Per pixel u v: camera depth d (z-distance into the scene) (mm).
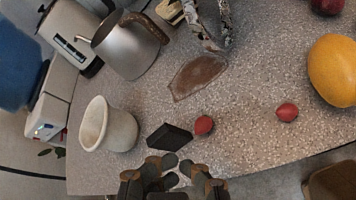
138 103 244
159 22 315
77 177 204
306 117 210
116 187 195
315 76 177
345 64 152
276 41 255
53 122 225
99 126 183
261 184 1007
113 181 199
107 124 153
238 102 226
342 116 206
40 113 179
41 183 368
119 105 249
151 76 260
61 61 266
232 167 198
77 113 264
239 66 245
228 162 200
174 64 262
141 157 211
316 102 216
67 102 291
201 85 241
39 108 178
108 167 209
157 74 260
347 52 154
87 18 221
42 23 111
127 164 208
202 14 300
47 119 203
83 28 216
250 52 252
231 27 264
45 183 404
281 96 223
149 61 260
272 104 220
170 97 240
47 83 211
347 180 600
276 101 221
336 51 157
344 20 260
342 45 158
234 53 254
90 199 777
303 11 274
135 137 211
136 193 66
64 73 281
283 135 206
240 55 252
